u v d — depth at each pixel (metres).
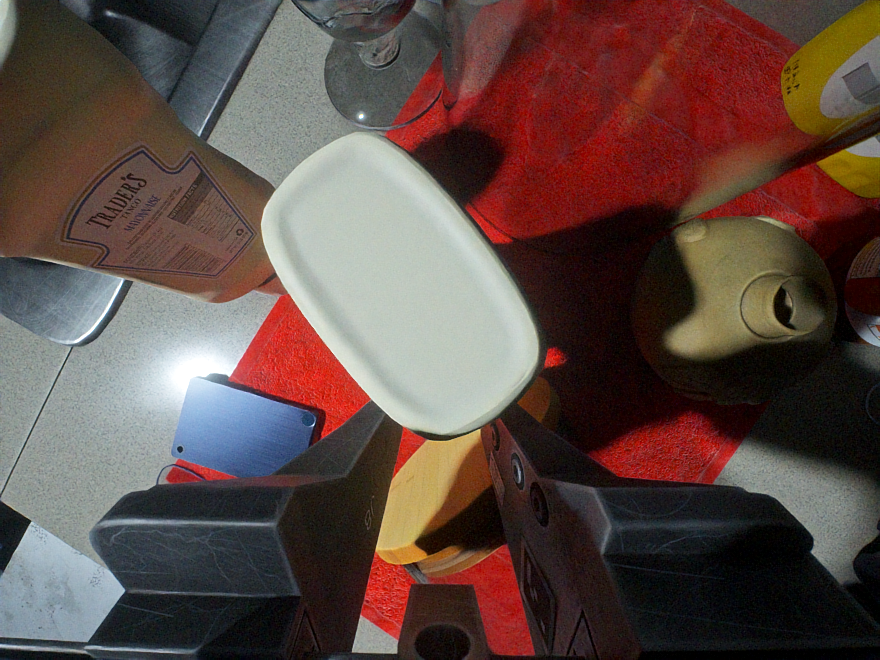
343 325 0.069
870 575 0.202
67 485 0.230
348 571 0.074
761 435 0.209
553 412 0.129
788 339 0.155
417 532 0.117
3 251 0.097
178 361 0.225
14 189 0.086
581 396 0.210
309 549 0.056
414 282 0.068
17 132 0.080
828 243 0.201
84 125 0.088
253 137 0.220
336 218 0.069
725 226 0.168
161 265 0.137
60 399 0.230
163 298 0.225
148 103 0.100
